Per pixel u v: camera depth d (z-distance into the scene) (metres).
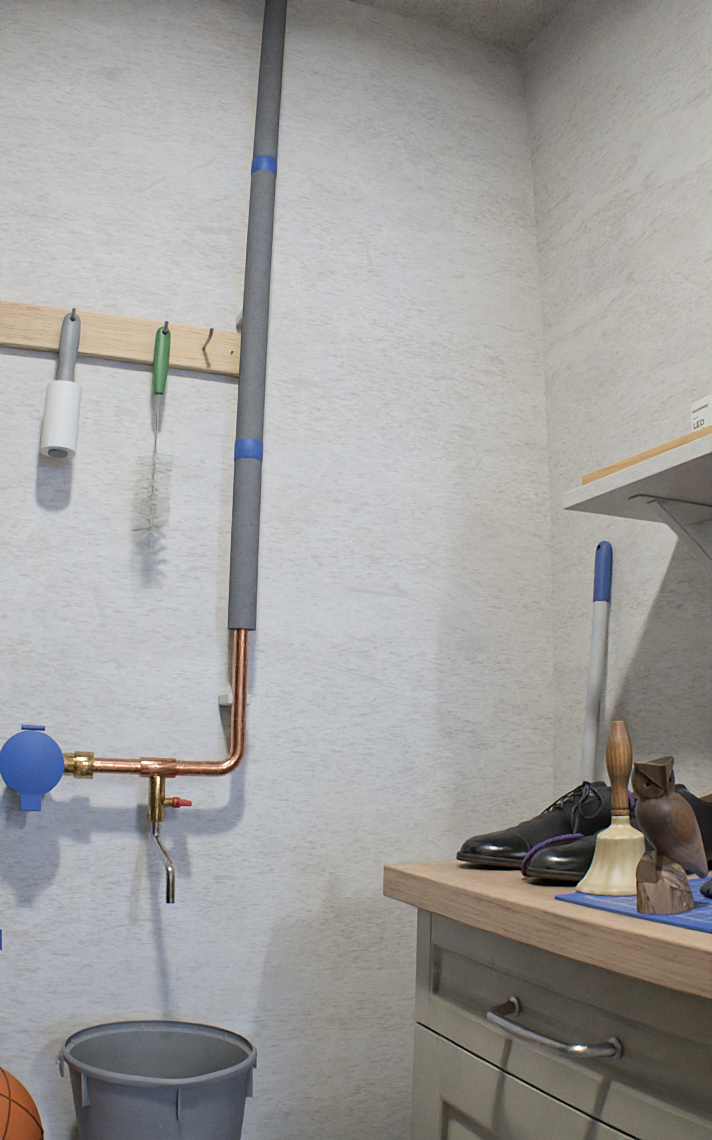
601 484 1.171
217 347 1.474
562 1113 0.748
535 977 0.821
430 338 1.645
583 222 1.629
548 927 0.763
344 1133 1.348
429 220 1.691
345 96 1.674
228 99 1.581
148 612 1.384
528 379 1.709
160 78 1.538
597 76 1.594
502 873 0.997
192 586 1.415
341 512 1.525
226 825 1.372
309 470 1.517
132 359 1.422
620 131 1.526
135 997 1.277
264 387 1.434
